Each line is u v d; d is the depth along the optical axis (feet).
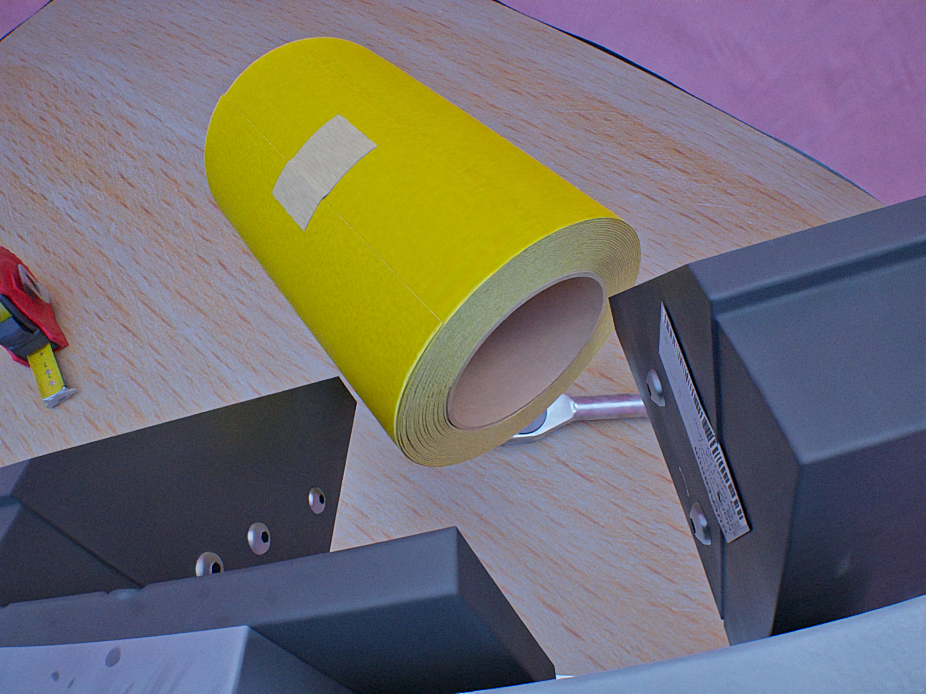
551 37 1.715
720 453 0.168
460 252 0.346
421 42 1.688
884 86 1.264
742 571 0.186
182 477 0.268
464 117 0.458
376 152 0.408
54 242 1.372
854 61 1.267
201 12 1.742
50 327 1.209
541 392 0.513
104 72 1.627
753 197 1.485
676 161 1.525
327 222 0.404
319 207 0.412
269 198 0.454
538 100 1.600
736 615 0.221
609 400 1.168
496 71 1.644
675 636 1.053
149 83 1.605
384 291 0.364
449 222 0.359
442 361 0.362
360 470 1.167
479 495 1.153
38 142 1.510
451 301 0.337
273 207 0.450
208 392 1.225
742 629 0.213
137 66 1.636
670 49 1.568
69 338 1.266
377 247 0.376
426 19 1.734
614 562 1.107
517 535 1.124
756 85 1.482
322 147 0.429
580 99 1.608
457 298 0.336
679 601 1.079
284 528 0.339
